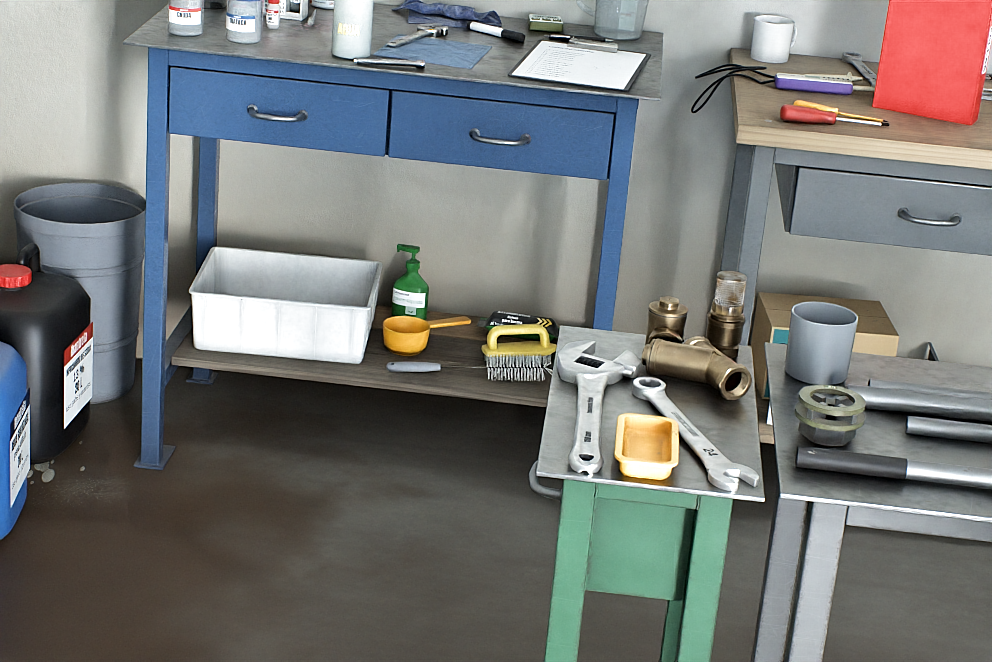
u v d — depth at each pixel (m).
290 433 4.186
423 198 4.291
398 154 3.698
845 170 3.575
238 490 3.917
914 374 2.472
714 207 4.238
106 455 4.015
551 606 2.244
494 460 4.146
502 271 4.336
